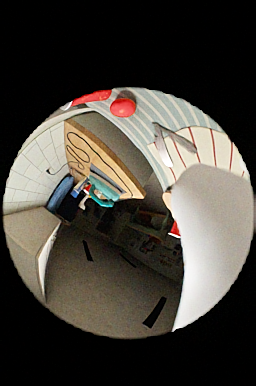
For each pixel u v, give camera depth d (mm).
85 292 426
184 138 51
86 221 3523
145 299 671
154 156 148
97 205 3783
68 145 163
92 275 962
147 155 157
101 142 173
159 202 1848
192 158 82
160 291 1021
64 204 1012
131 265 2600
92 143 159
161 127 55
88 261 1326
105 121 120
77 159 292
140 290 1020
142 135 99
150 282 1548
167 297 688
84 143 159
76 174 553
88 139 137
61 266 580
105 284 884
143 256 3962
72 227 2629
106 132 161
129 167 291
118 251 3833
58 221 480
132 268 2351
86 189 488
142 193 375
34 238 95
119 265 2156
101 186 388
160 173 195
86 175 475
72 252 1228
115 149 223
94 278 904
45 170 157
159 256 3366
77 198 1175
